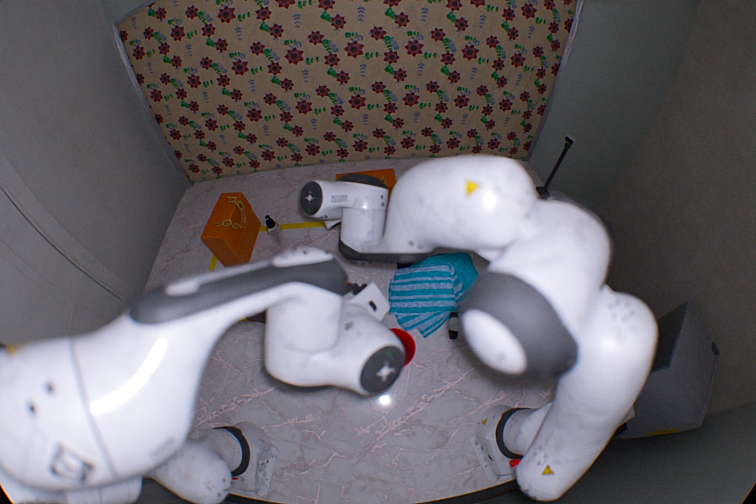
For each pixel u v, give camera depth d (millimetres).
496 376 631
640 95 805
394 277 796
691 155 674
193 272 836
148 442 89
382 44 751
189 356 140
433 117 1017
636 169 1149
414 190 288
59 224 433
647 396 613
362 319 341
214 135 958
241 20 601
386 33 717
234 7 555
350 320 343
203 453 257
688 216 759
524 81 853
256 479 425
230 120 912
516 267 191
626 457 647
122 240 778
